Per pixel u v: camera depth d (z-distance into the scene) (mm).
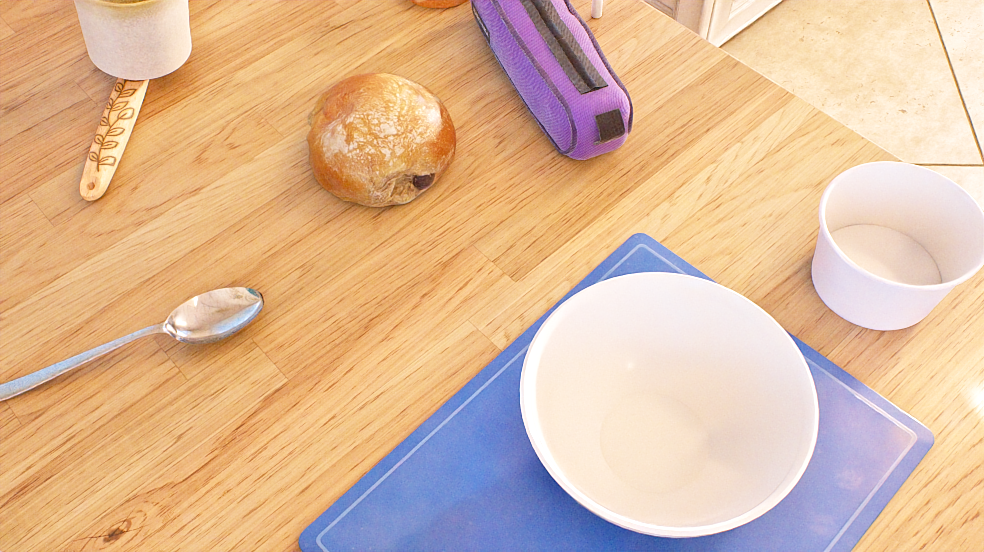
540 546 483
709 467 496
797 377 469
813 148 645
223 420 539
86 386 556
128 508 510
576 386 511
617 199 625
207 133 675
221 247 613
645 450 505
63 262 611
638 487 493
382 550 485
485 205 626
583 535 486
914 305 528
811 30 1840
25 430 540
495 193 632
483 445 517
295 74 708
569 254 599
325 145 601
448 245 607
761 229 605
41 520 508
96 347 556
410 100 605
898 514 492
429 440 520
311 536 491
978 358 545
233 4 759
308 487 513
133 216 631
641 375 525
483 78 697
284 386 551
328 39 730
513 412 528
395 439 528
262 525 502
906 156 1640
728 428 502
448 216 621
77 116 690
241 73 710
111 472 523
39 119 689
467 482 505
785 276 583
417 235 613
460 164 648
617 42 715
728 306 497
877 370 543
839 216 582
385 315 577
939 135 1666
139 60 663
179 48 680
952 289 573
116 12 627
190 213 631
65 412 546
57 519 508
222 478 518
